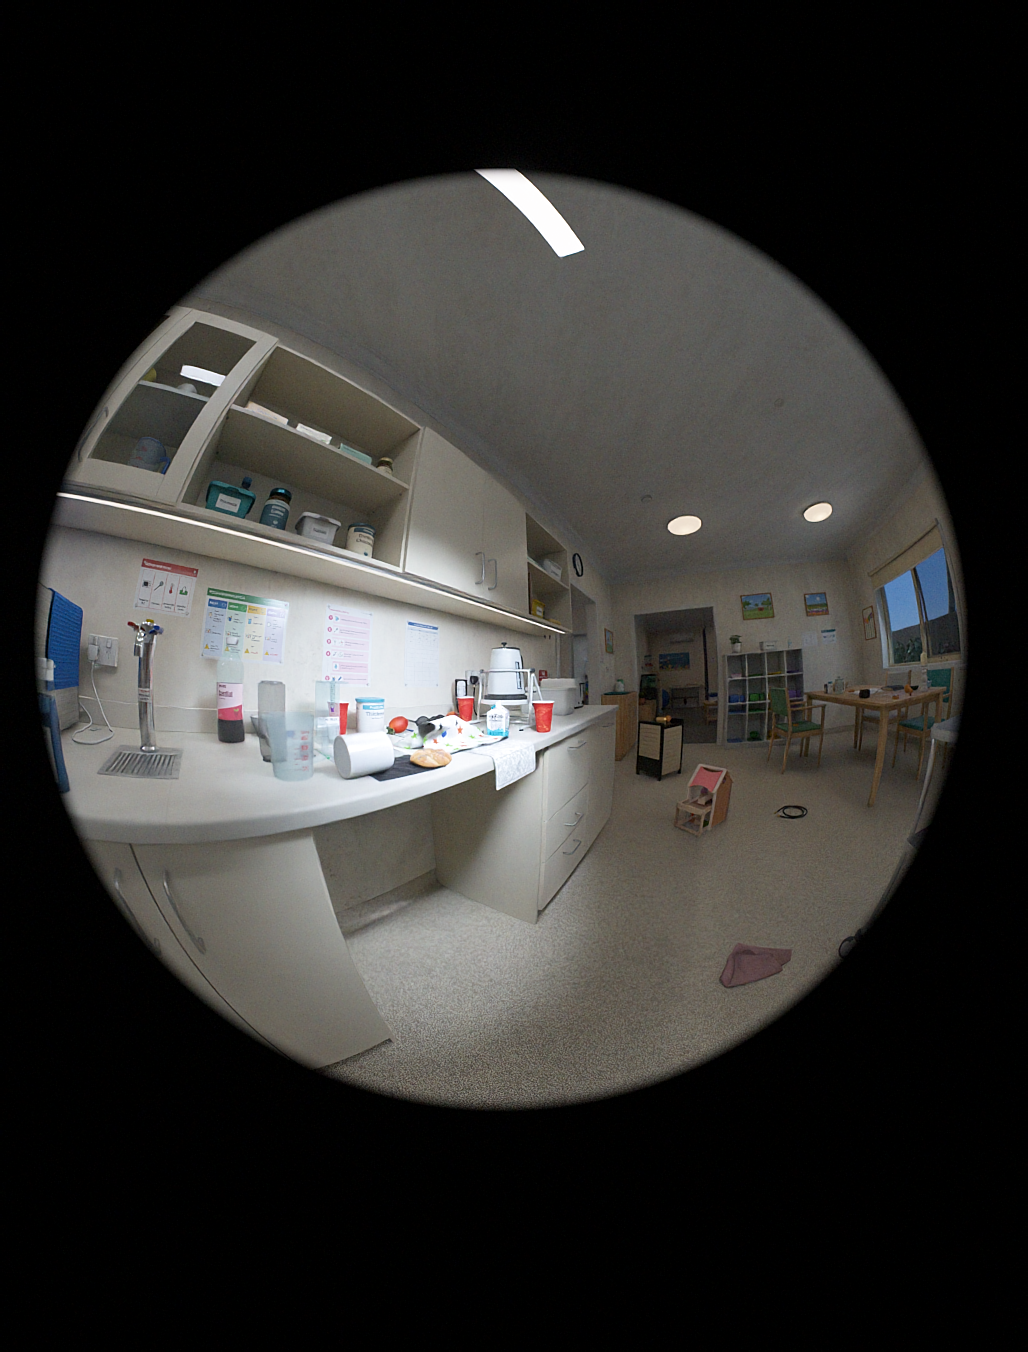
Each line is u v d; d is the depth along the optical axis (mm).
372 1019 226
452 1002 442
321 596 935
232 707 529
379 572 860
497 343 1001
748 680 3293
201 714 532
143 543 374
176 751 334
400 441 1041
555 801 1015
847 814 763
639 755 2857
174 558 478
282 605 807
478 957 682
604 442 1733
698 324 640
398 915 887
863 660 2071
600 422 1544
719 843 1212
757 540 2731
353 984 255
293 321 574
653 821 1729
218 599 616
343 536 993
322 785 407
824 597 2590
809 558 2739
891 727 1220
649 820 1758
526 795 996
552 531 2781
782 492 1725
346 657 1008
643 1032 223
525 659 2119
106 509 179
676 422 1398
